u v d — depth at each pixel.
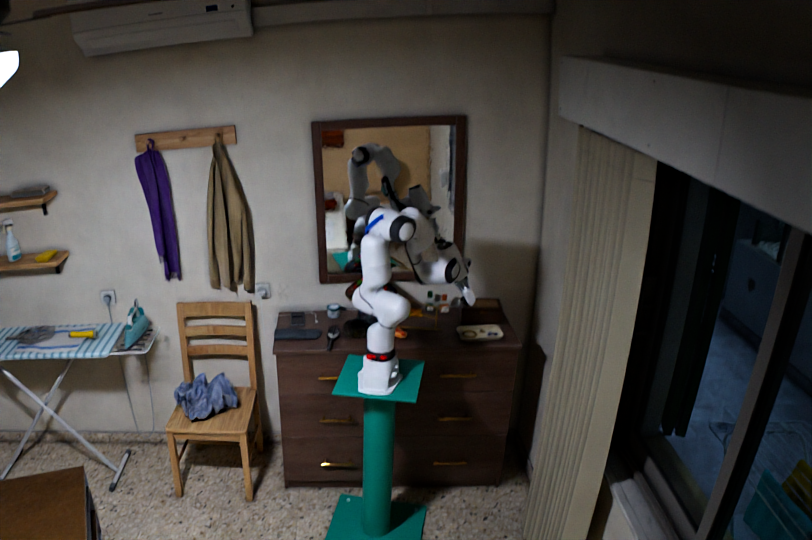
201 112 3.013
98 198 3.307
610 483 2.133
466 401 3.015
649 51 1.702
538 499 2.675
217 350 3.519
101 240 3.418
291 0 2.700
